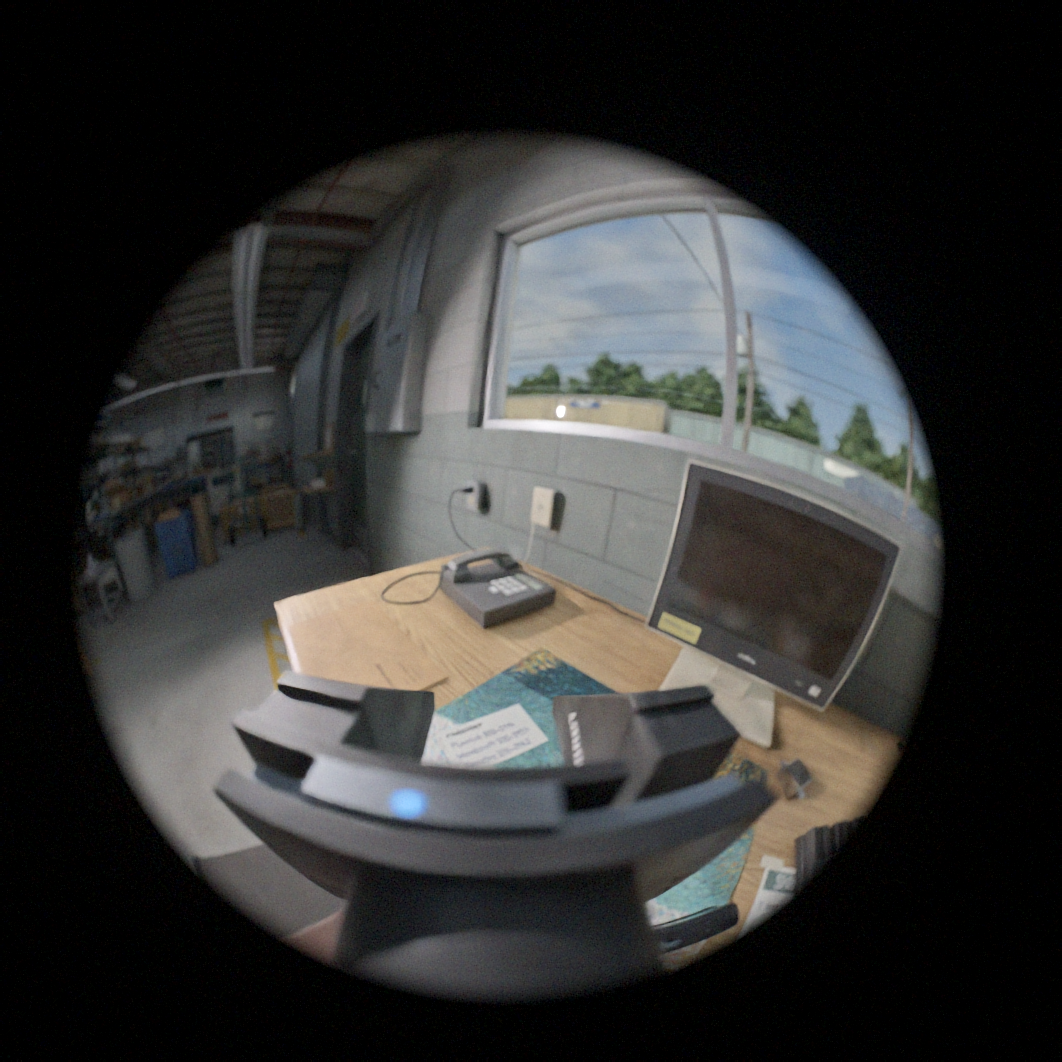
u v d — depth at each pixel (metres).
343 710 0.054
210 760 0.598
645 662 0.518
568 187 0.403
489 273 0.816
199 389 3.779
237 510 2.743
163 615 1.219
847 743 0.219
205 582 1.790
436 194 0.706
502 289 0.856
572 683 0.460
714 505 0.369
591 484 0.783
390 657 0.470
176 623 1.215
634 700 0.061
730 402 0.510
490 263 0.791
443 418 1.170
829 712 0.309
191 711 0.744
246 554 2.441
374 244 1.379
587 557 0.848
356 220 1.224
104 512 0.837
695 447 0.611
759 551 0.330
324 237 1.044
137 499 1.466
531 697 0.427
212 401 4.270
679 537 0.422
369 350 1.942
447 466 1.219
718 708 0.056
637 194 0.326
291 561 2.420
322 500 3.033
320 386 2.475
